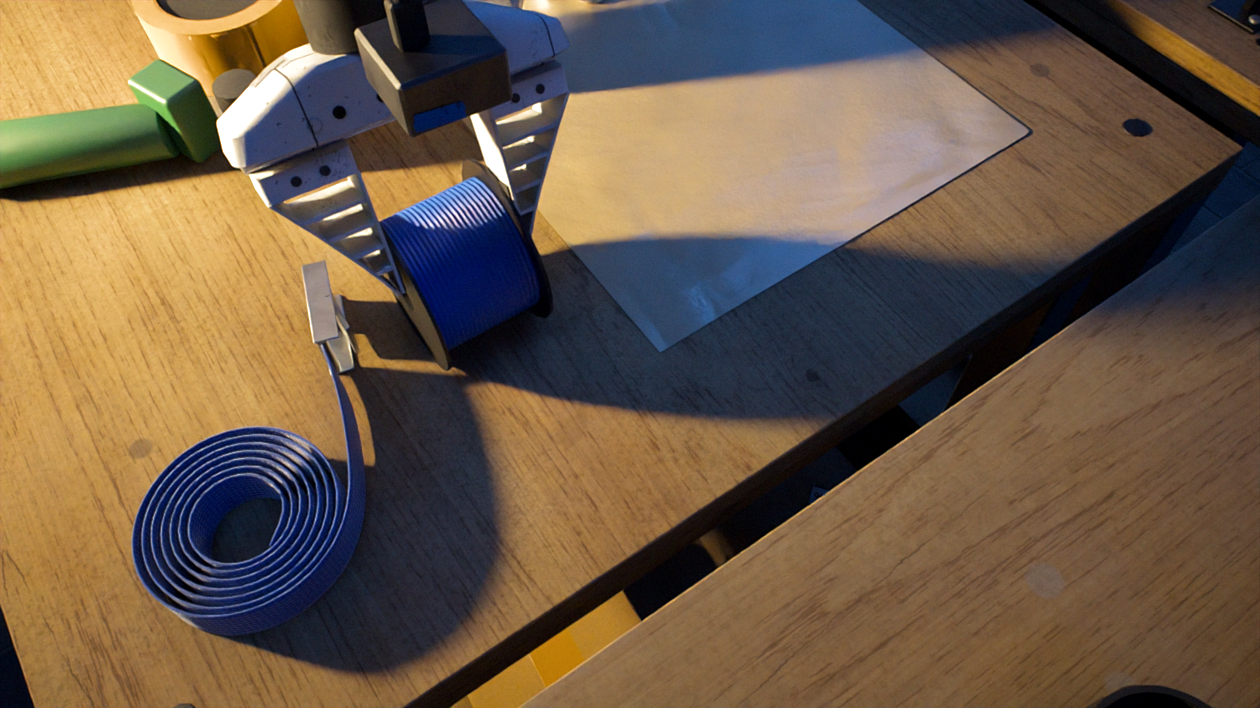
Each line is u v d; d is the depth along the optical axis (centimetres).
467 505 46.0
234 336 51.7
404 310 51.0
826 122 59.6
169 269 54.4
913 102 60.4
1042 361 41.5
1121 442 39.3
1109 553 36.7
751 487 47.6
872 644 35.0
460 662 41.9
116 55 64.6
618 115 60.3
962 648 34.8
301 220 40.9
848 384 49.2
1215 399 40.3
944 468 38.8
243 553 44.9
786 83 61.6
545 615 43.1
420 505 46.0
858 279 52.9
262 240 55.4
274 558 42.3
